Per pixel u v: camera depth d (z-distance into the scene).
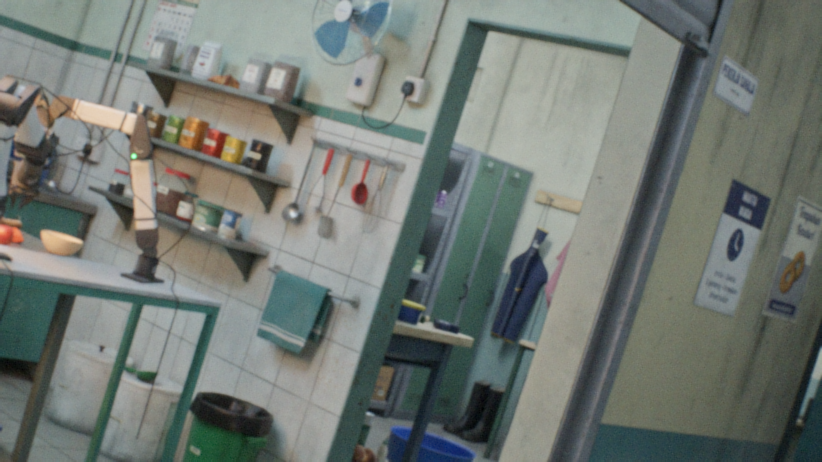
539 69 8.626
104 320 5.617
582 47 4.392
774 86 3.828
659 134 3.376
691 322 3.792
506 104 8.747
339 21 4.675
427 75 4.689
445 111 4.634
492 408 8.199
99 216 5.787
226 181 5.277
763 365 4.267
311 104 5.046
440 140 4.653
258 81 5.052
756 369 4.232
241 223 5.169
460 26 4.634
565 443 3.408
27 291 5.639
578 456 3.321
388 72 4.816
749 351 4.153
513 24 4.481
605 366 3.380
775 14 3.725
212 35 5.524
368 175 4.778
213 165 5.349
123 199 5.337
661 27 3.119
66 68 6.180
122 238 5.647
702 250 3.731
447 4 4.695
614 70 8.240
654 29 3.428
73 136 6.044
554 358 3.429
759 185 3.910
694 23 3.248
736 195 3.802
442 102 4.611
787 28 3.804
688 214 3.615
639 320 3.554
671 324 3.701
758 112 3.789
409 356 5.092
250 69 5.086
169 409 5.000
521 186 8.412
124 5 5.991
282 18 5.256
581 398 3.407
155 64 5.490
